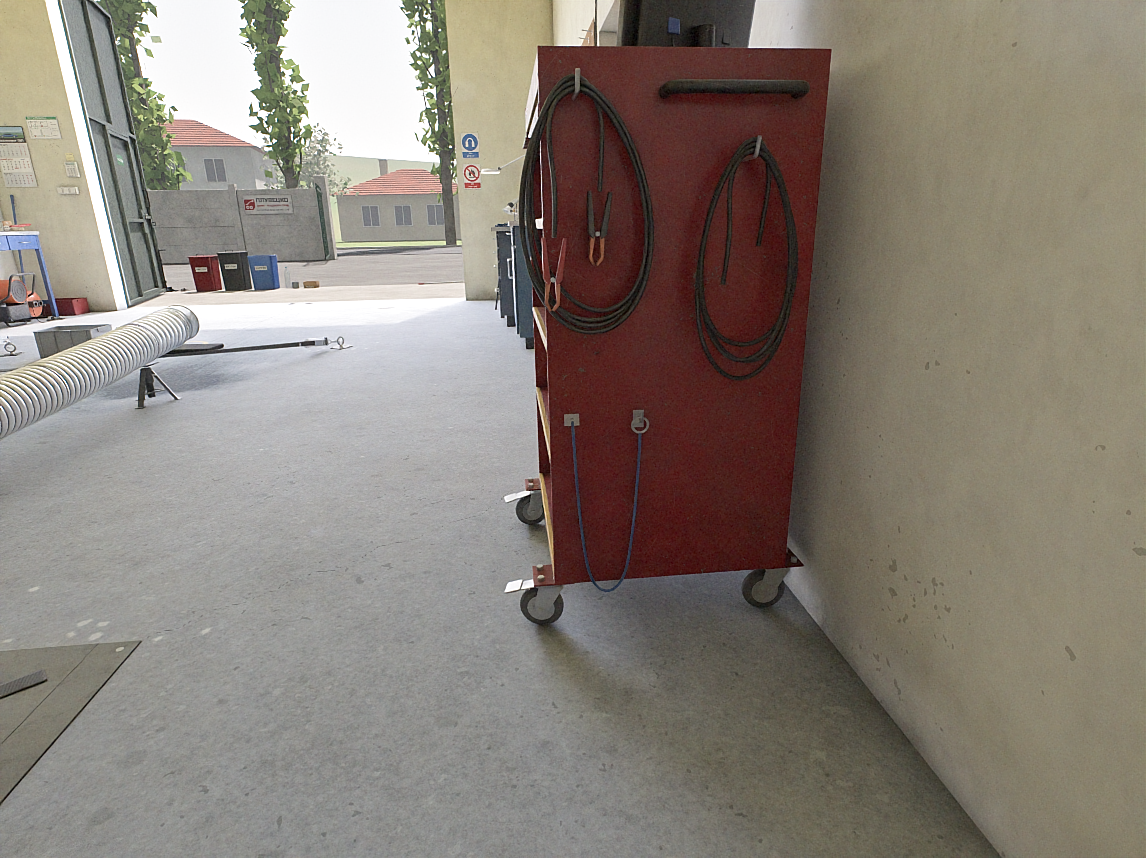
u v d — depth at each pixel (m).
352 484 2.275
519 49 7.070
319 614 1.512
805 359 1.435
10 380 2.446
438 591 1.598
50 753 1.122
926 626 1.053
